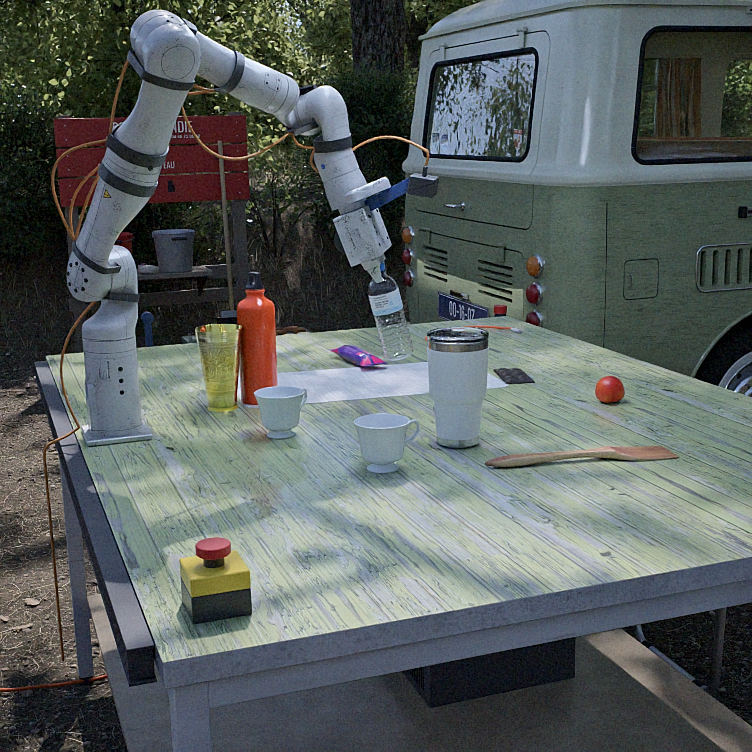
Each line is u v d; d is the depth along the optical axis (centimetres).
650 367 245.6
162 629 122.1
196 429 203.2
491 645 129.3
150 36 167.3
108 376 193.1
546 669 237.2
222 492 167.7
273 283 782.6
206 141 663.1
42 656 306.1
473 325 301.4
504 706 229.2
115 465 182.4
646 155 528.9
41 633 320.1
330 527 152.0
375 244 191.2
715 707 227.0
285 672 120.8
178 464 182.2
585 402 216.4
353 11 1016.0
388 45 1019.0
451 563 138.7
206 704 118.3
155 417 212.3
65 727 269.5
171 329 735.5
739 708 271.7
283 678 120.8
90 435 196.9
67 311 730.8
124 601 130.3
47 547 386.5
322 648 120.6
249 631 121.2
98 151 644.4
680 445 186.5
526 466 177.0
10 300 728.2
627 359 254.3
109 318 193.2
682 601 137.7
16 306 725.9
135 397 197.0
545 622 131.2
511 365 250.8
